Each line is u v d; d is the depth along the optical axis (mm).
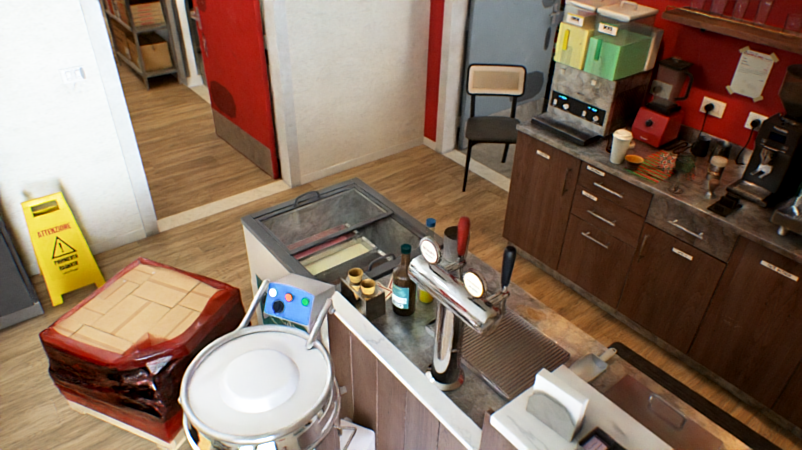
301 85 3998
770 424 2723
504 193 4388
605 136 3163
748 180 2713
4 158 3062
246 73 4138
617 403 1667
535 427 1340
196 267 3550
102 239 3615
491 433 1423
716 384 2913
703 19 2700
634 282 3015
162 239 3775
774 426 2714
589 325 3236
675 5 2953
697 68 2976
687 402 2803
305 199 2539
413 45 4458
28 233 3194
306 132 4210
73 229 3201
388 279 2106
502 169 4698
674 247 2757
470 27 4360
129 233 3704
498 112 5003
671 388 2874
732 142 2966
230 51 4210
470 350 1798
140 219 3712
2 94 2922
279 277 2275
